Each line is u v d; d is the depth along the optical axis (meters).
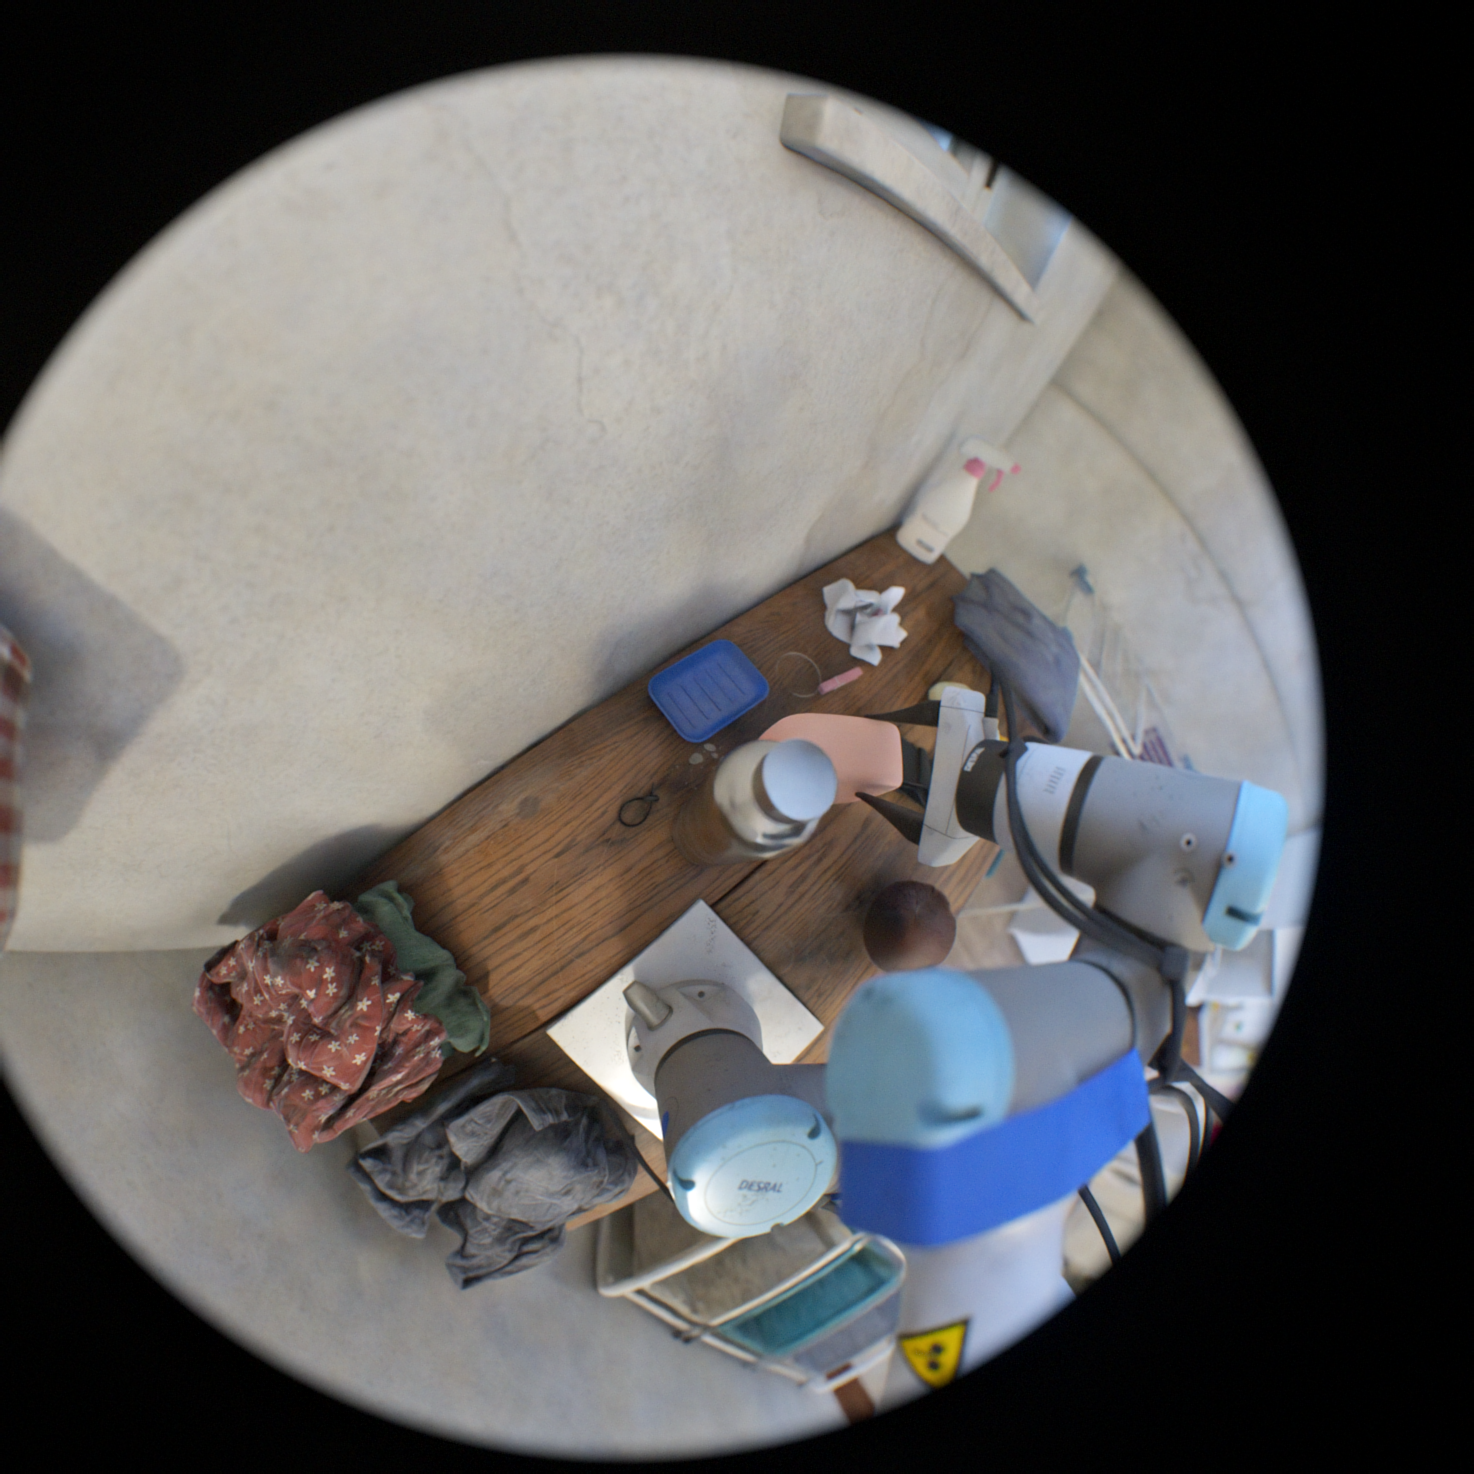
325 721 0.192
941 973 0.080
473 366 0.093
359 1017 0.183
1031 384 0.303
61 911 0.075
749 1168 0.115
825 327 0.135
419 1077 0.199
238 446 0.062
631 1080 0.293
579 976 0.335
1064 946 0.795
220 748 0.141
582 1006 0.317
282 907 0.307
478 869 0.365
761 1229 0.100
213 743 0.136
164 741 0.109
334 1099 0.164
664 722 0.415
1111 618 0.492
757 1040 0.248
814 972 0.335
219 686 0.120
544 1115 0.227
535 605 0.243
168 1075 0.116
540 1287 0.207
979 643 0.374
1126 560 0.408
